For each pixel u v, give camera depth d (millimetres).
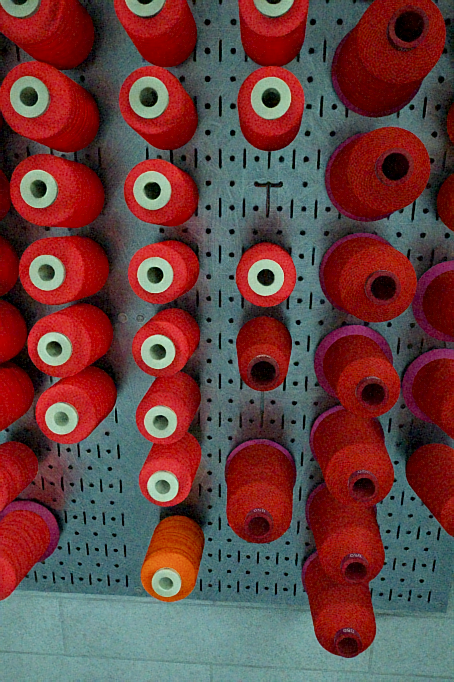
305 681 943
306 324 720
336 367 637
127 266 710
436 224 671
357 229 678
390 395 603
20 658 964
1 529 776
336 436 681
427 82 623
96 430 788
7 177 683
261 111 525
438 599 847
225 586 862
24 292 729
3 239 682
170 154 684
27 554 760
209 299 741
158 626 923
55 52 563
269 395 755
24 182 562
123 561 858
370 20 499
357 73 537
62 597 918
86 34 586
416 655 911
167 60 587
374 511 787
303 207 695
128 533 841
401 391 742
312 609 751
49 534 825
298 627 906
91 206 625
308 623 902
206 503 816
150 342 610
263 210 678
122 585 873
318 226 680
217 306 720
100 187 649
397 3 492
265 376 601
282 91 522
